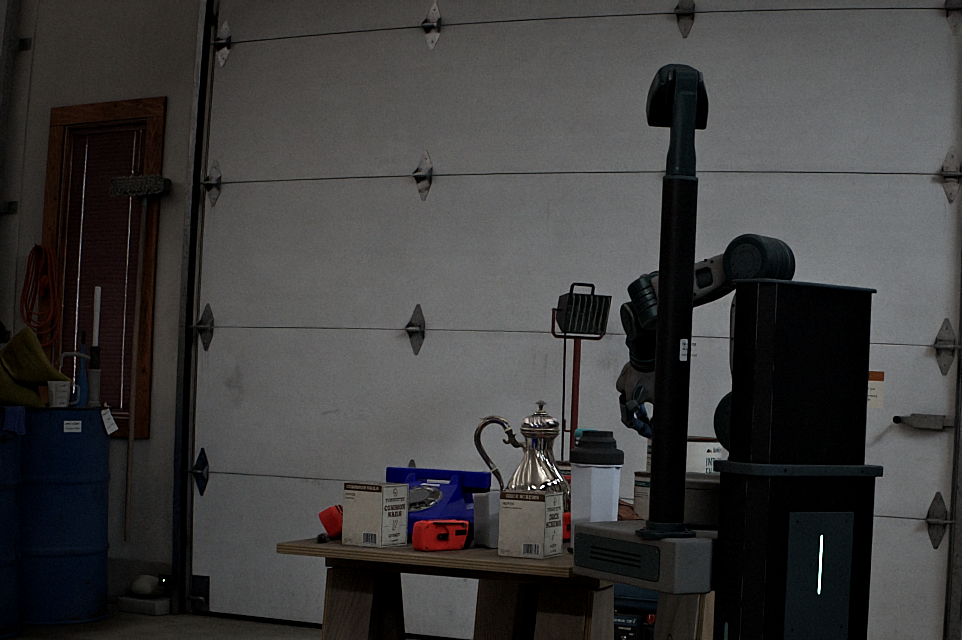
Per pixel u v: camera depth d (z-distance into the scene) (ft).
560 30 20.892
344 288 22.201
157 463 23.696
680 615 11.617
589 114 20.841
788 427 8.182
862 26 19.577
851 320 8.346
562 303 19.264
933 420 19.545
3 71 23.867
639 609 17.246
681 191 8.175
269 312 22.630
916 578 19.870
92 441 22.015
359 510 9.823
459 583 21.917
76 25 23.785
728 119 20.234
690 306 8.268
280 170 22.429
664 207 8.218
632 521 9.146
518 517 9.581
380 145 21.875
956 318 19.479
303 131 22.267
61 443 21.627
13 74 24.221
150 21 23.296
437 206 21.647
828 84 19.777
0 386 22.105
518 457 21.501
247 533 22.994
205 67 22.750
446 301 21.695
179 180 23.260
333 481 22.458
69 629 21.523
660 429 8.294
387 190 21.882
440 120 21.550
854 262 19.842
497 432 21.577
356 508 9.831
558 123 20.991
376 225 21.973
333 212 22.184
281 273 22.525
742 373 8.185
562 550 10.100
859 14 19.577
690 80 8.147
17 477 20.654
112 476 24.000
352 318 22.189
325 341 22.355
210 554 23.236
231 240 22.773
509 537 9.608
